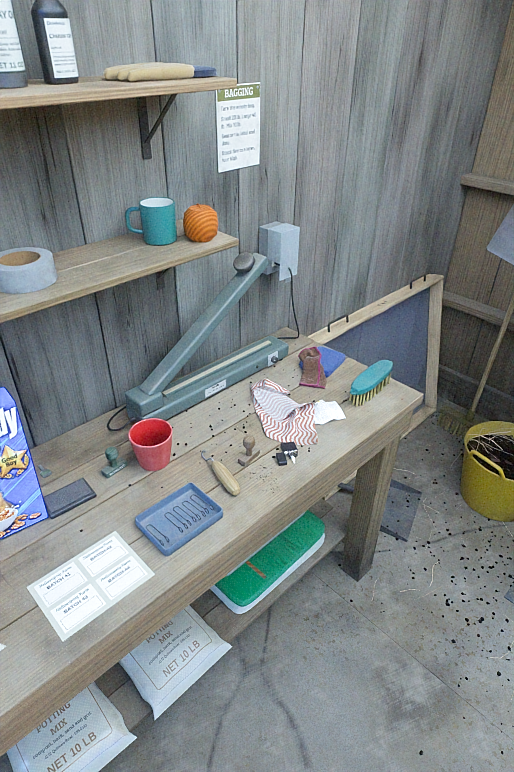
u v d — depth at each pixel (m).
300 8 1.373
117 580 1.032
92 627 0.955
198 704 1.658
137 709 1.464
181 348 1.407
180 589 1.056
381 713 1.643
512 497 2.149
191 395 1.462
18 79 0.874
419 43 1.776
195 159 1.344
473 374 2.860
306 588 2.000
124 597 1.005
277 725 1.611
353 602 1.955
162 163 1.281
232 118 1.365
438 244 2.522
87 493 1.202
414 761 1.537
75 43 1.032
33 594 1.006
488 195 2.424
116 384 1.478
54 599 0.997
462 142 2.266
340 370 1.664
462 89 2.087
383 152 1.896
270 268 1.668
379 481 1.705
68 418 1.411
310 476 1.276
